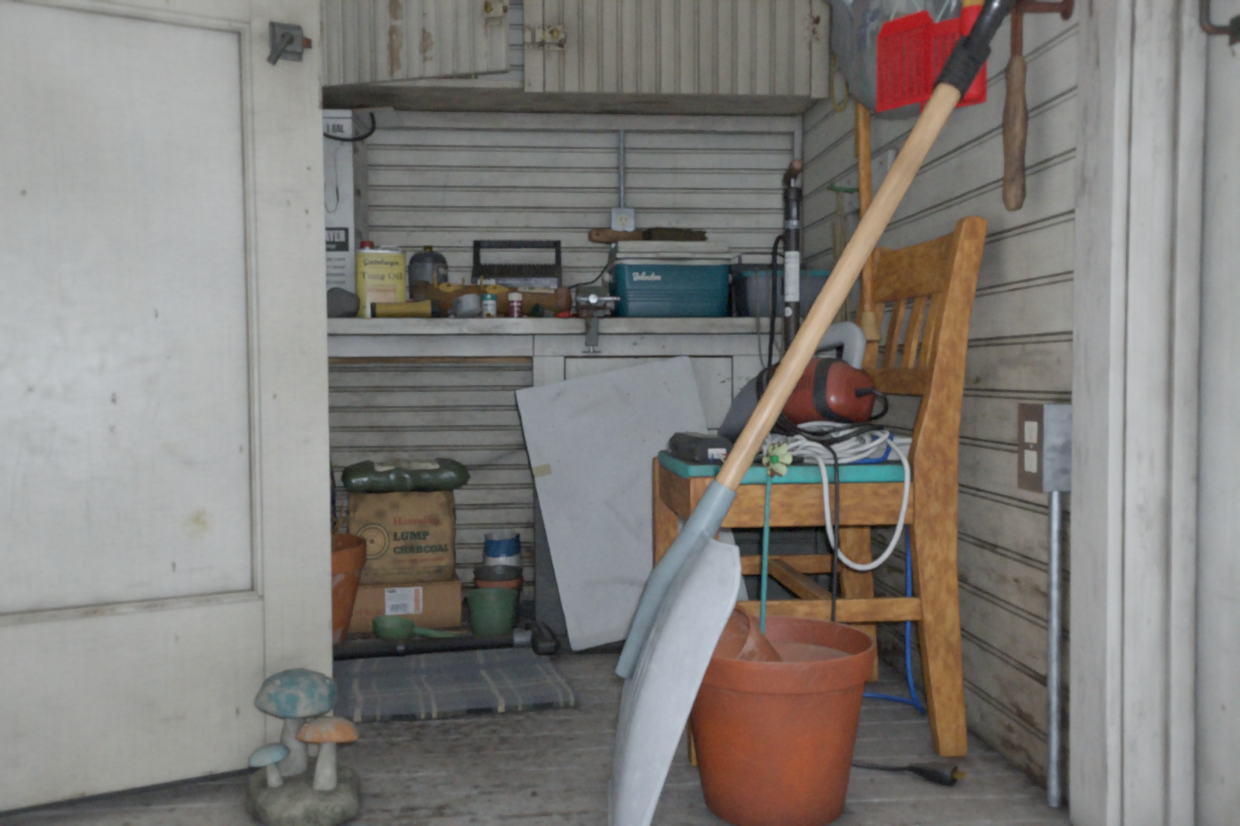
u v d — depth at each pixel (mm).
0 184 1474
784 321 2528
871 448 1747
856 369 1872
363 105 2668
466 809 1544
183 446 1588
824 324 1438
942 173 1964
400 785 1636
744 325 2526
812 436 1926
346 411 2884
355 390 2881
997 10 1376
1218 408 1332
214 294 1600
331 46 2551
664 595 1446
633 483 2432
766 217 2954
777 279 2558
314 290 1653
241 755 1629
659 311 2540
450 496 2680
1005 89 1709
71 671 1522
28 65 1485
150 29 1551
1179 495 1368
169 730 1582
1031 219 1623
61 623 1514
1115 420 1377
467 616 2762
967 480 1863
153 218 1560
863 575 2144
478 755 1760
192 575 1599
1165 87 1358
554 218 2906
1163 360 1372
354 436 2886
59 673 1515
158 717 1575
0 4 1468
